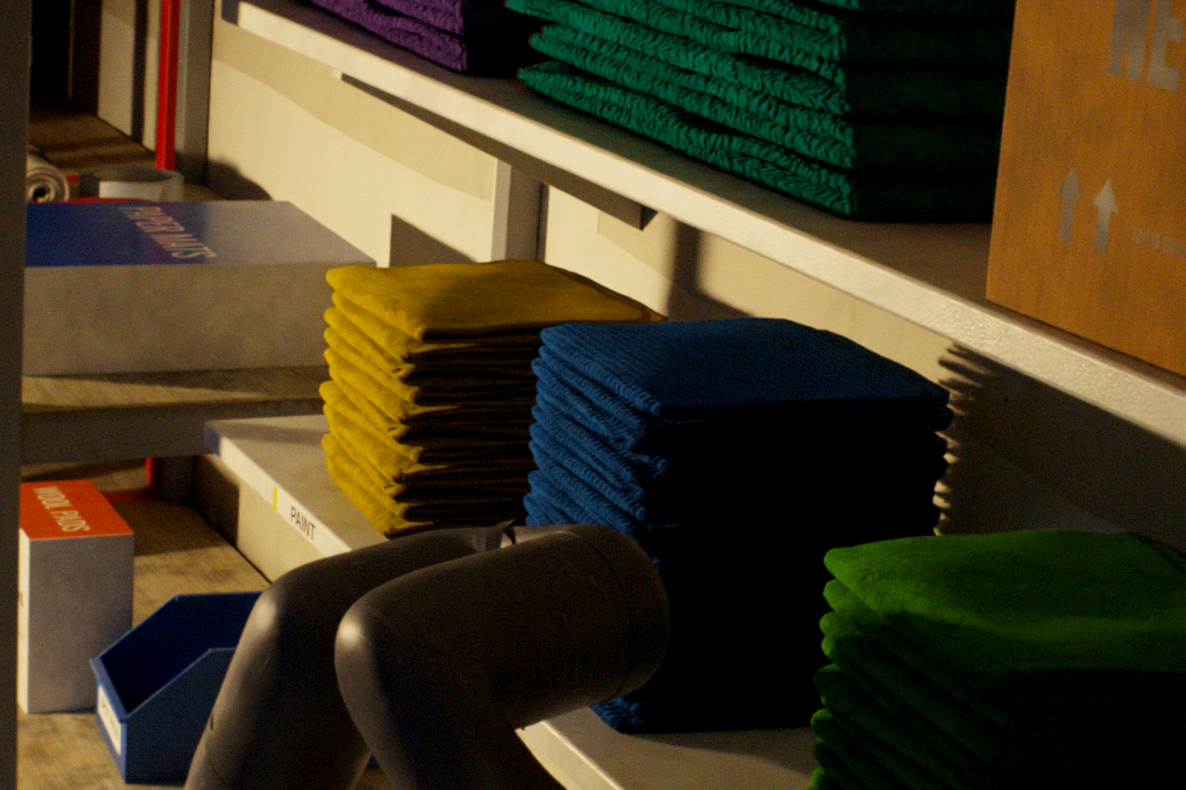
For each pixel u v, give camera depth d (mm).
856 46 1210
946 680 1176
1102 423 1496
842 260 1168
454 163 2323
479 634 1174
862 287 1154
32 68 3466
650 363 1503
